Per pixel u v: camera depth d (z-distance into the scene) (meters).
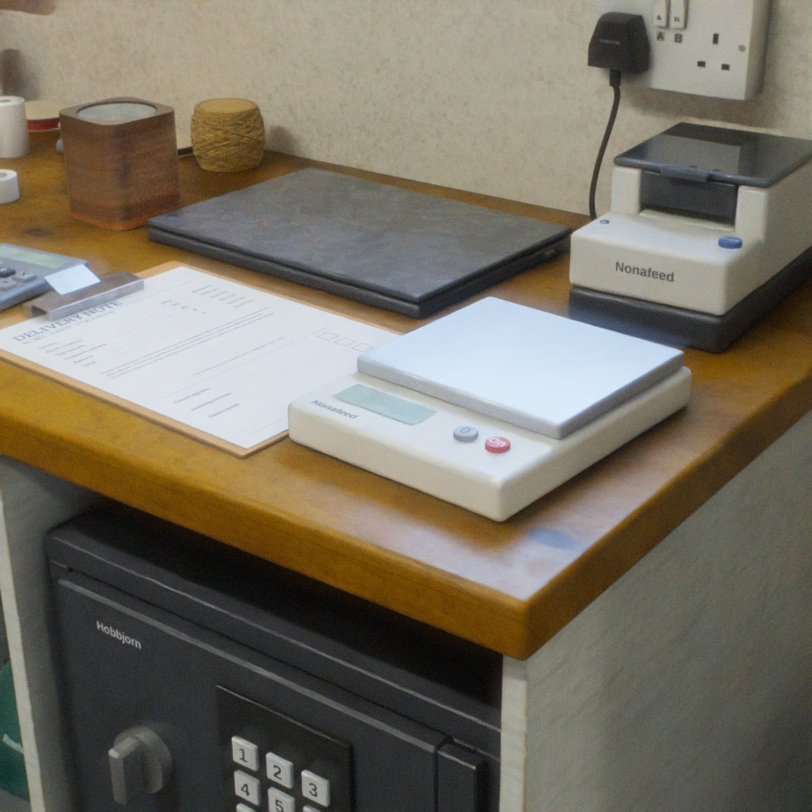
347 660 0.989
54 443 1.016
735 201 1.142
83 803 1.249
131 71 1.740
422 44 1.481
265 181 1.465
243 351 1.122
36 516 1.149
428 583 0.847
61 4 1.770
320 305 1.217
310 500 0.918
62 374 1.088
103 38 1.748
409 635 1.014
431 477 0.911
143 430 1.009
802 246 1.222
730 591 1.098
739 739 1.202
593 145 1.405
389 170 1.562
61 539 1.136
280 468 0.957
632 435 0.981
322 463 0.963
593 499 0.917
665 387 1.001
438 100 1.493
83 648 1.141
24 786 1.651
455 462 0.899
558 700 0.897
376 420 0.951
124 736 1.128
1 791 1.682
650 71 1.303
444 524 0.890
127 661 1.112
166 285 1.252
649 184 1.173
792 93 1.272
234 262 1.301
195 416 1.020
